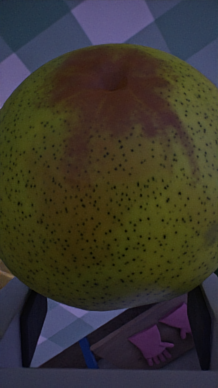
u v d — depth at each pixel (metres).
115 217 0.107
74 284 0.116
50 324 0.751
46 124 0.112
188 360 2.320
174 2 0.463
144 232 0.109
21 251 0.118
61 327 0.768
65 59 0.125
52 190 0.109
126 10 0.451
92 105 0.111
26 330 0.129
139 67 0.117
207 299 0.134
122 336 1.983
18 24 0.423
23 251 0.118
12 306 0.127
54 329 0.765
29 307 0.133
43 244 0.113
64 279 0.116
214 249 0.120
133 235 0.109
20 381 0.070
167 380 0.070
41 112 0.114
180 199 0.109
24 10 0.417
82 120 0.110
